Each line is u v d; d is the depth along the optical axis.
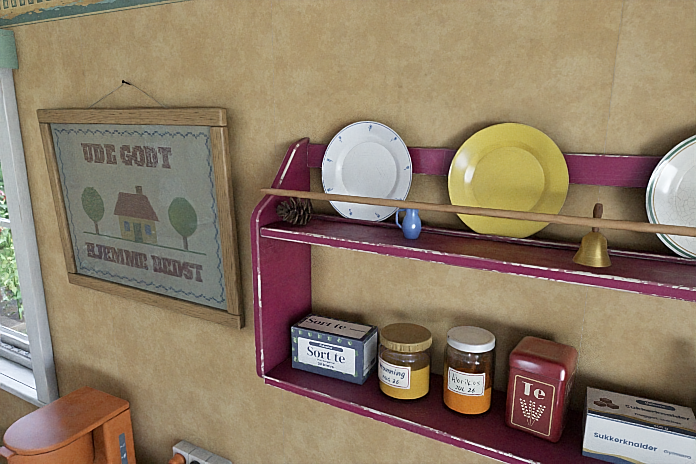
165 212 1.054
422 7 0.723
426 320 0.822
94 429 1.141
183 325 1.129
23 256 1.354
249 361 1.047
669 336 0.651
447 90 0.729
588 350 0.705
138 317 1.206
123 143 1.065
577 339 0.709
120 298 1.227
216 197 0.956
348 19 0.783
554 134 0.670
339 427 0.961
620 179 0.632
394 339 0.737
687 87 0.589
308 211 0.788
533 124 0.681
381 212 0.781
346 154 0.811
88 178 1.157
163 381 1.208
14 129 1.279
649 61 0.602
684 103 0.594
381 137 0.771
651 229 0.514
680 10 0.578
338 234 0.721
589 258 0.575
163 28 0.979
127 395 1.297
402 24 0.742
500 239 0.682
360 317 0.886
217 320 1.044
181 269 1.076
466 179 0.715
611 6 0.610
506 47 0.678
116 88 1.066
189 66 0.965
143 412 1.276
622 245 0.657
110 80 1.085
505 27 0.674
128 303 1.215
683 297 0.508
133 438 1.323
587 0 0.621
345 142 0.802
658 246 0.637
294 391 0.795
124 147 1.066
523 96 0.680
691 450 0.577
